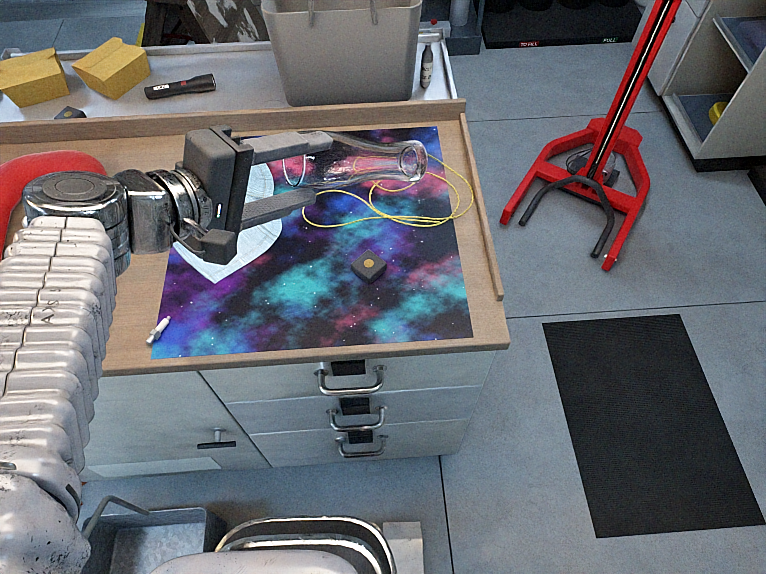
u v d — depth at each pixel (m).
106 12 2.940
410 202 1.058
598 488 1.605
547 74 2.646
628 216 2.057
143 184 0.474
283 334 0.904
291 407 1.152
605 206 2.087
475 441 1.687
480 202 1.030
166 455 1.383
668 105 2.383
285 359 0.888
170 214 0.484
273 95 1.279
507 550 1.522
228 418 1.182
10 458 0.245
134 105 1.262
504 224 2.118
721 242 2.094
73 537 0.255
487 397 1.763
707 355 1.839
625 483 1.613
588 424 1.709
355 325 0.913
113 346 0.896
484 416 1.730
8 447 0.249
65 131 1.134
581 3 2.845
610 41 2.764
